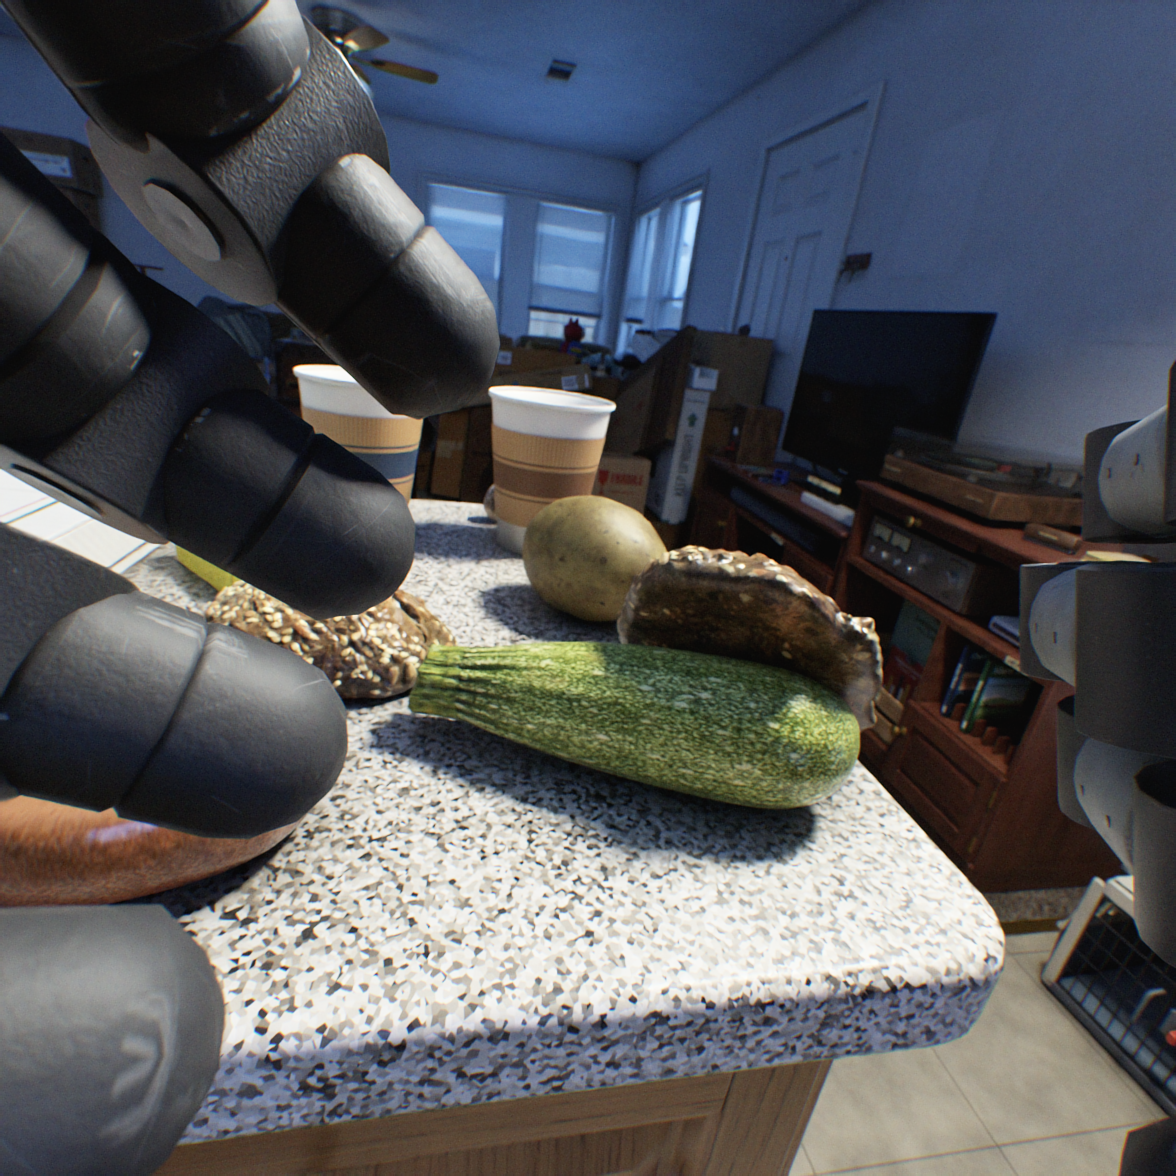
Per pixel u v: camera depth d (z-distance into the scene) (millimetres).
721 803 263
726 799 248
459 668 267
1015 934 1423
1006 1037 1200
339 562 93
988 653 1558
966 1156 1011
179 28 67
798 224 3306
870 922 216
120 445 78
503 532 506
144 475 81
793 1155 308
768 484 2538
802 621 236
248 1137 203
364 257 86
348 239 85
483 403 3897
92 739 66
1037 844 1495
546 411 451
